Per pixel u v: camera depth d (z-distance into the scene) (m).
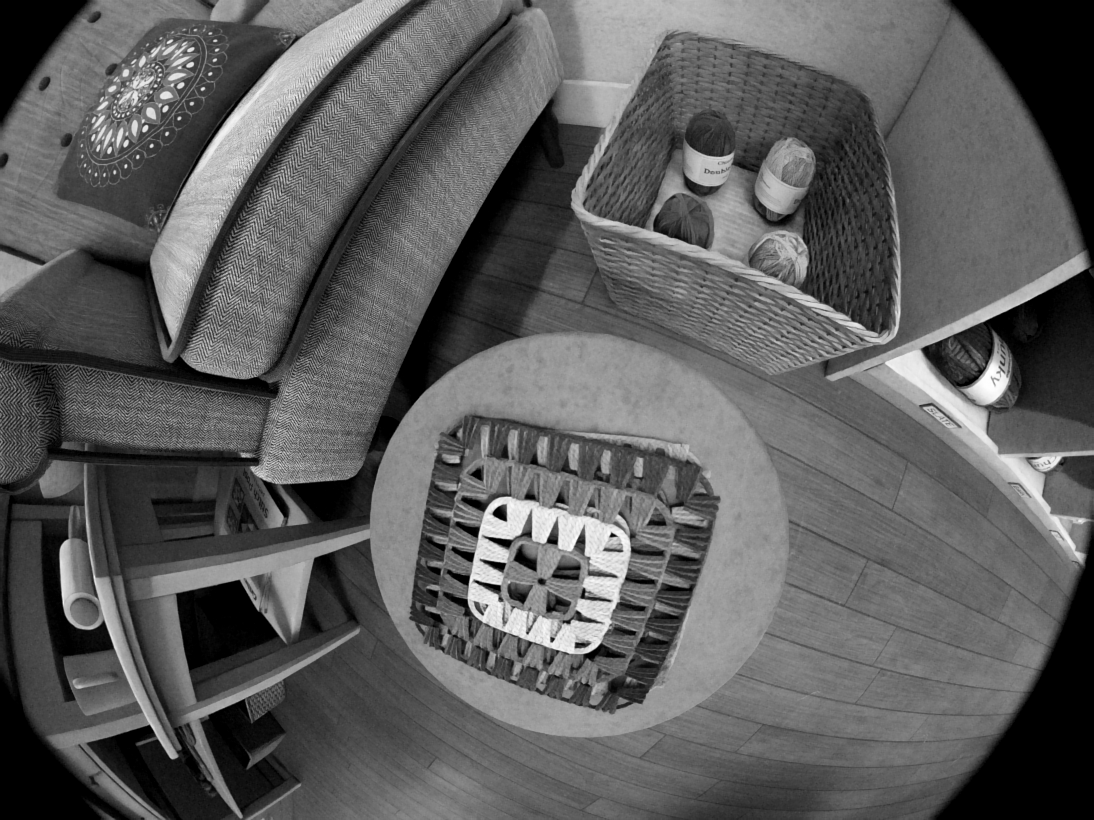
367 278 0.258
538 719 0.169
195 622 0.704
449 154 0.263
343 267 0.236
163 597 0.163
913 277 0.163
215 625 0.531
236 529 0.461
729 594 0.147
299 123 0.125
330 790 0.551
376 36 0.116
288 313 0.182
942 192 0.096
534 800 0.371
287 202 0.143
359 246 0.239
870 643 0.241
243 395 0.209
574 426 0.190
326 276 0.194
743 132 0.335
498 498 0.190
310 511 0.421
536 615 0.177
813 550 0.320
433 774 0.448
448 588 0.191
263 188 0.129
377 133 0.167
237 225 0.129
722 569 0.151
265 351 0.175
